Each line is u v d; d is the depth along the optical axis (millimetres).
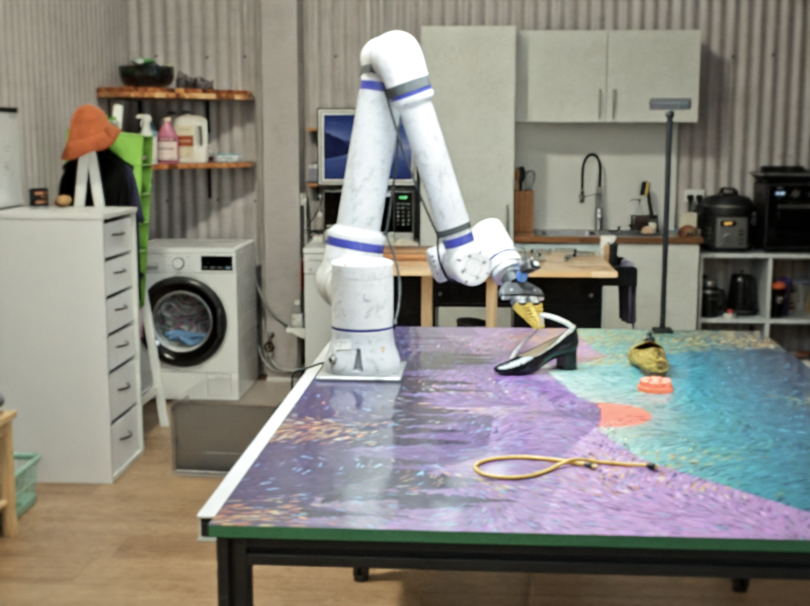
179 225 6913
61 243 4673
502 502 1937
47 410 4781
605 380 2891
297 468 2131
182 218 6901
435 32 6151
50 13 5541
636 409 2589
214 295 6131
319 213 6501
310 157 6790
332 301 2923
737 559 1785
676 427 2431
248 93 6627
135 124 6828
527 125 6675
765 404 2638
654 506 1918
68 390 4763
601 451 2248
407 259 4994
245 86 6751
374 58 2940
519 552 1808
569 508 1907
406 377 2924
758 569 1785
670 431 2399
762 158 6650
